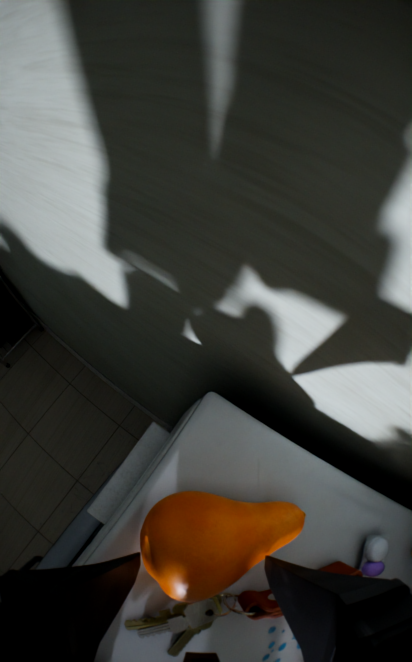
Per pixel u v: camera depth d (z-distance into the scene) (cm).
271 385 20.0
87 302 33.9
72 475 88.4
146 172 10.9
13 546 65.6
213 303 16.2
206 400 18.7
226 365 22.2
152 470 17.7
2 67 8.3
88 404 105.1
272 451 17.2
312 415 19.7
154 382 47.0
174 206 11.8
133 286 21.3
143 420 105.9
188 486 15.3
